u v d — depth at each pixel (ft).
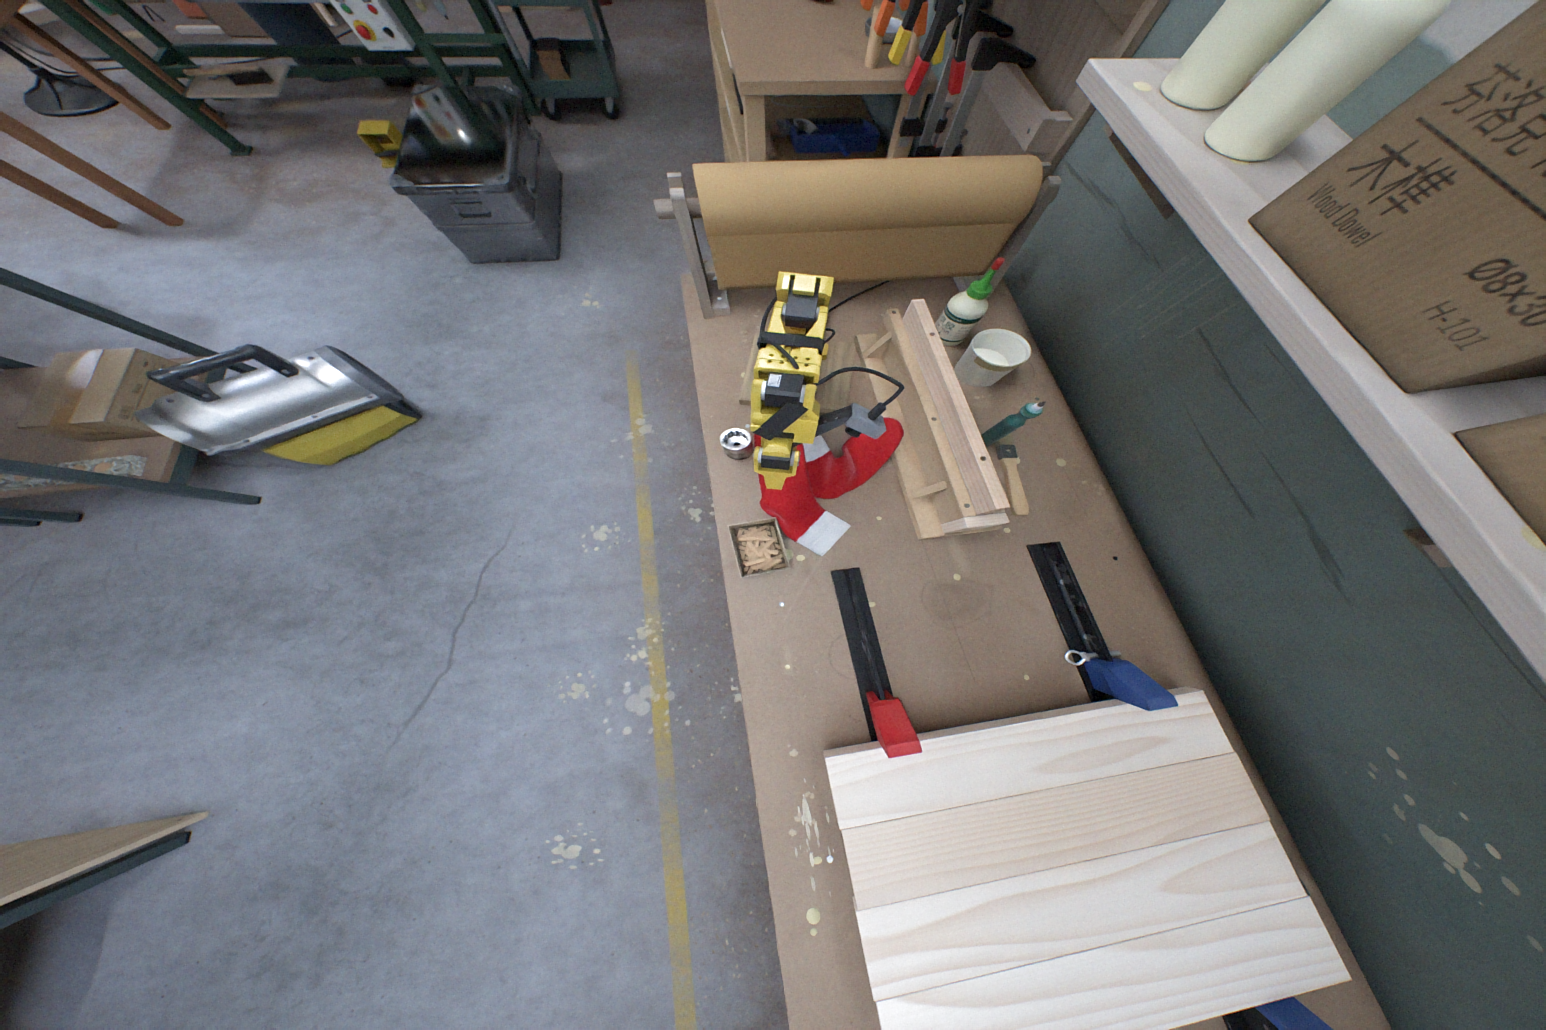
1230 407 1.449
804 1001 1.211
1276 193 0.957
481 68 6.066
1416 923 1.229
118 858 3.124
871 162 1.567
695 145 6.660
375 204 5.779
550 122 6.668
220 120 6.126
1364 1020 1.265
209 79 5.520
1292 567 1.361
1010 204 1.694
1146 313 1.678
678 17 8.094
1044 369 2.133
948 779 1.280
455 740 3.519
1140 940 1.162
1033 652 1.611
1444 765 1.115
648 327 5.255
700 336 2.086
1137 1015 1.104
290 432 3.749
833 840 1.356
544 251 5.423
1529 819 0.997
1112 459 1.970
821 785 1.410
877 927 1.141
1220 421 1.488
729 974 3.077
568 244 5.705
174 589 3.828
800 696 1.508
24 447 3.536
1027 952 1.139
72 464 3.426
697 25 8.024
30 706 3.439
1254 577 1.476
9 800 3.212
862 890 1.168
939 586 1.686
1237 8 0.908
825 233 1.718
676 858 3.311
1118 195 1.699
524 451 4.533
